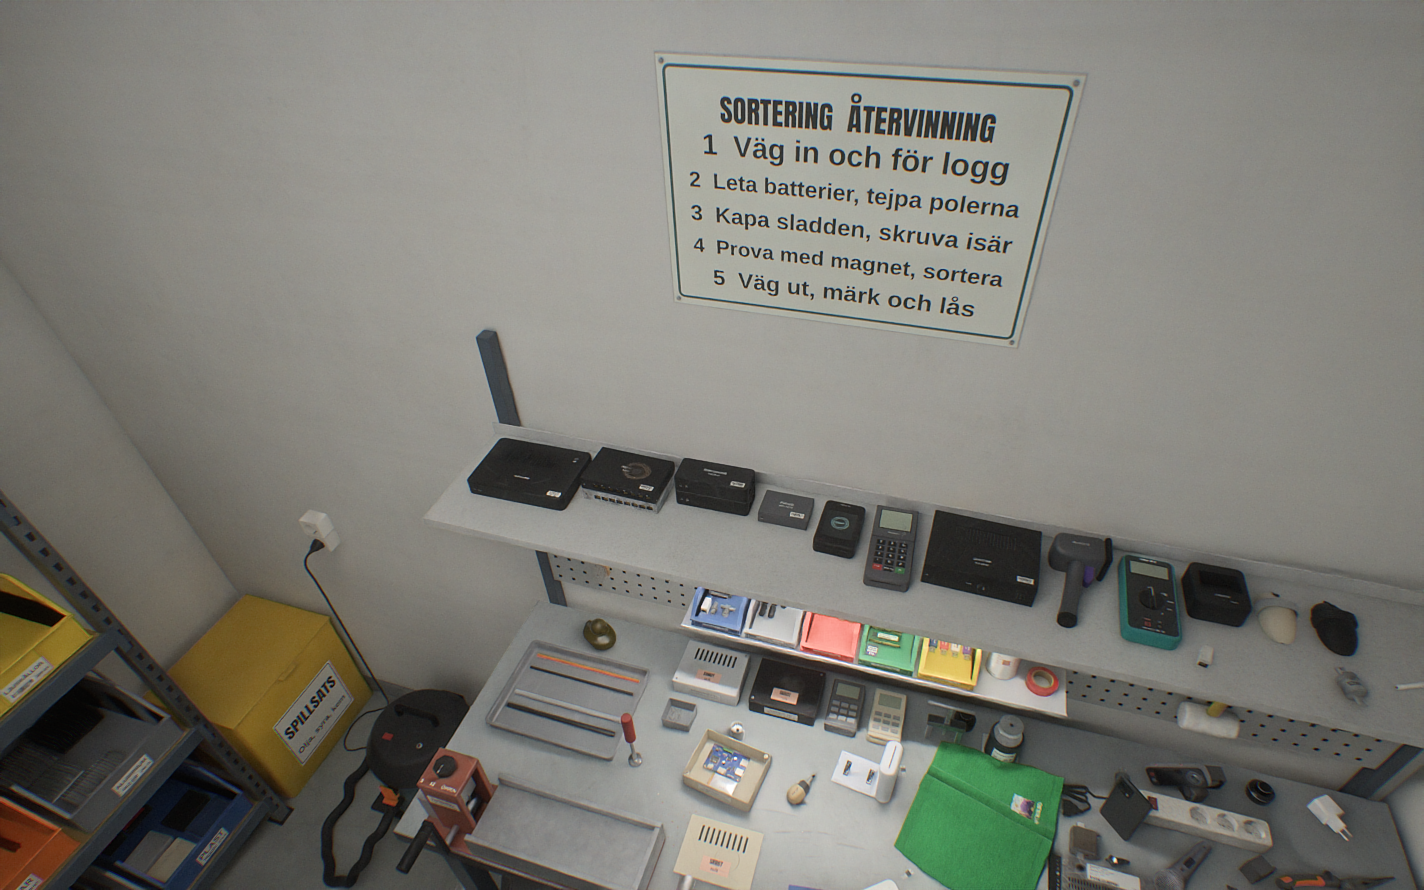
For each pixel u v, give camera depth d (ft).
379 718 7.906
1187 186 3.418
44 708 5.810
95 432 7.240
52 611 5.941
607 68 3.842
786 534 4.816
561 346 5.110
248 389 6.451
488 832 5.179
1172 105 3.241
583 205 4.381
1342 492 4.135
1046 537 4.744
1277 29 2.986
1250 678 3.958
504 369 5.360
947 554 4.431
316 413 6.382
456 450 6.142
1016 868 5.110
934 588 4.461
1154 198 3.488
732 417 5.066
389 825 7.590
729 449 5.257
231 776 8.059
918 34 3.349
